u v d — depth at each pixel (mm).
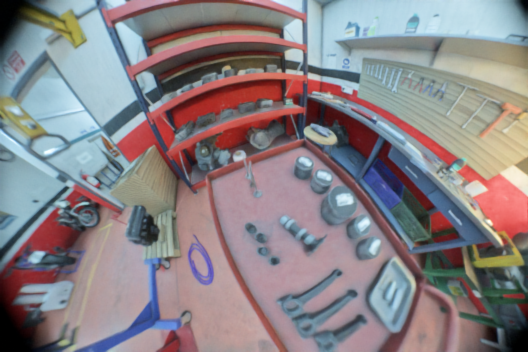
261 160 439
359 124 1190
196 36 307
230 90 1033
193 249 699
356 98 996
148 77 313
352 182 301
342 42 454
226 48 495
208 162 1180
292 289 136
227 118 988
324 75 1231
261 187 355
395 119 582
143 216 439
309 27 521
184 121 967
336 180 355
